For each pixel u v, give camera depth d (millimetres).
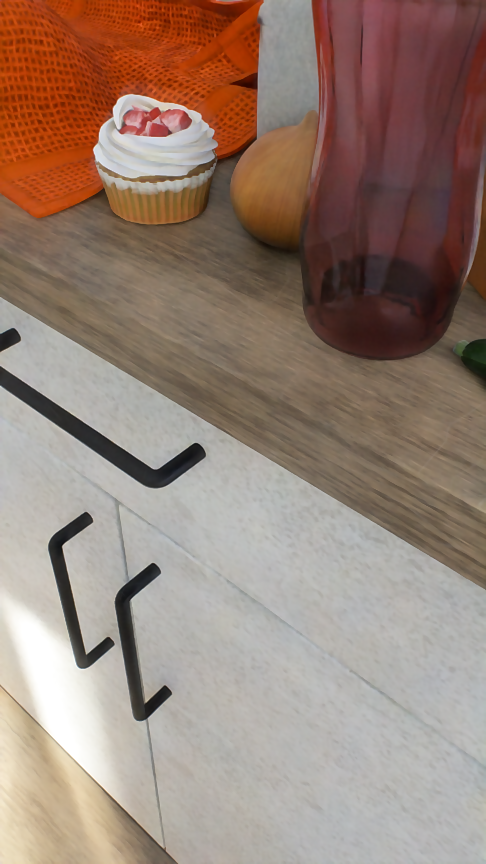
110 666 703
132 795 896
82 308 377
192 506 446
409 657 377
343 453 301
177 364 346
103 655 701
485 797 395
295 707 490
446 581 329
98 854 1017
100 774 951
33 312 413
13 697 1068
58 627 751
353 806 507
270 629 459
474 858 434
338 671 430
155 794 825
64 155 477
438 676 368
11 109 465
